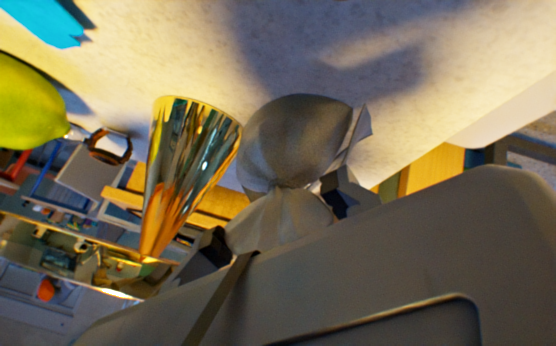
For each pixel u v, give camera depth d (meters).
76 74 0.390
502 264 0.072
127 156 0.540
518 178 0.086
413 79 0.240
